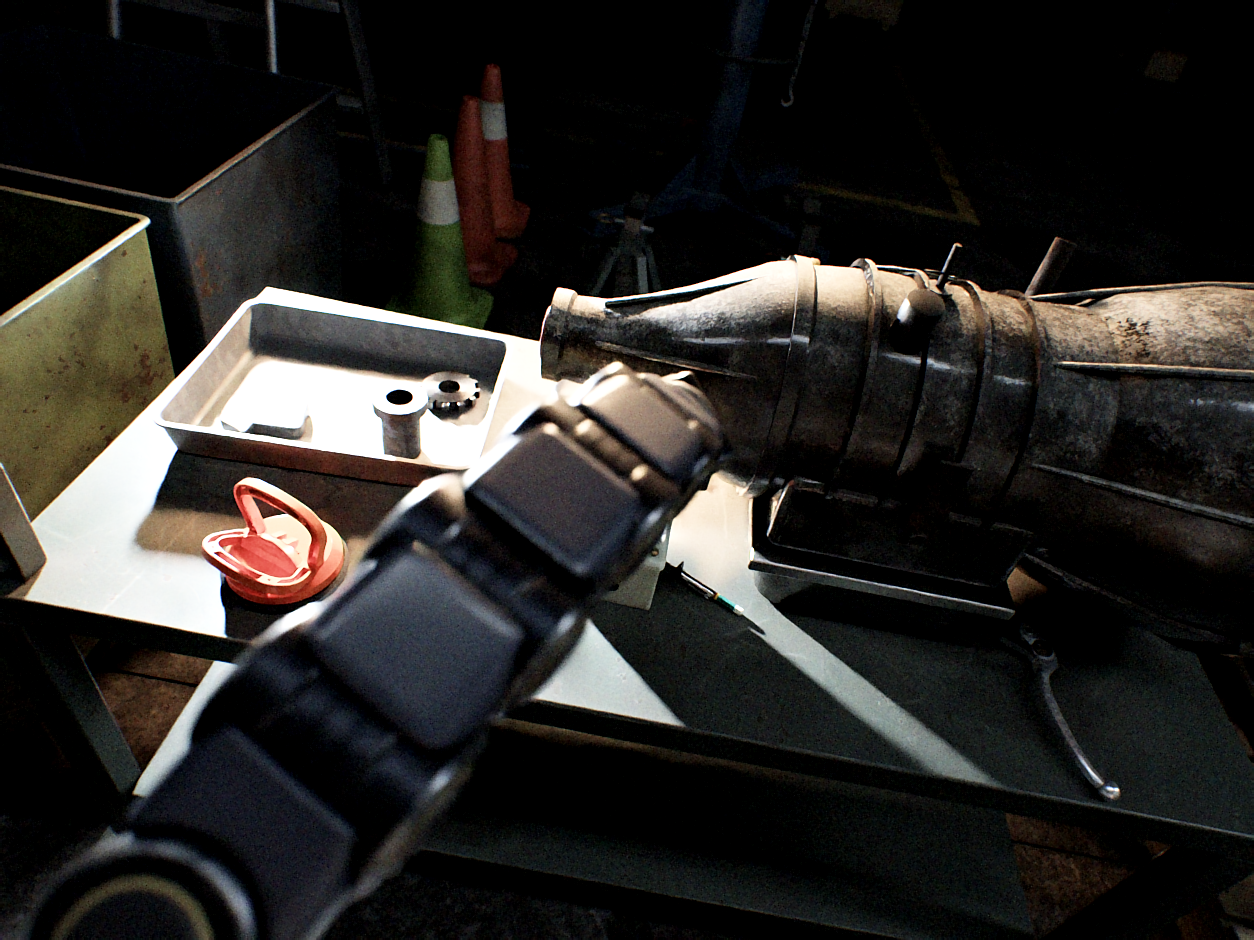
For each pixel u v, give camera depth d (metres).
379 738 0.206
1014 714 0.801
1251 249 3.576
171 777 0.200
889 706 0.784
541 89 3.622
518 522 0.241
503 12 4.526
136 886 0.190
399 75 3.454
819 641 0.831
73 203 1.044
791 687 0.782
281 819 0.197
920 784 0.745
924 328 0.669
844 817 1.111
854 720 0.765
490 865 0.997
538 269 2.377
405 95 3.284
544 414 0.273
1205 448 0.665
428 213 1.897
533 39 4.213
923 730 0.769
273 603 0.743
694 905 1.006
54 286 0.904
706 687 0.766
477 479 0.246
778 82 4.368
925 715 0.783
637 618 0.815
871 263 0.753
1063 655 0.871
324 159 1.531
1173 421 0.672
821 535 0.773
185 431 0.842
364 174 2.668
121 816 1.001
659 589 0.848
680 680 0.767
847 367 0.696
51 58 1.534
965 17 6.946
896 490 0.731
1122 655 0.886
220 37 2.252
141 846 0.192
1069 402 0.694
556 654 0.232
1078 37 5.776
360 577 0.221
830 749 0.738
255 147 1.260
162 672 1.238
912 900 1.040
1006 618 0.794
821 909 1.013
